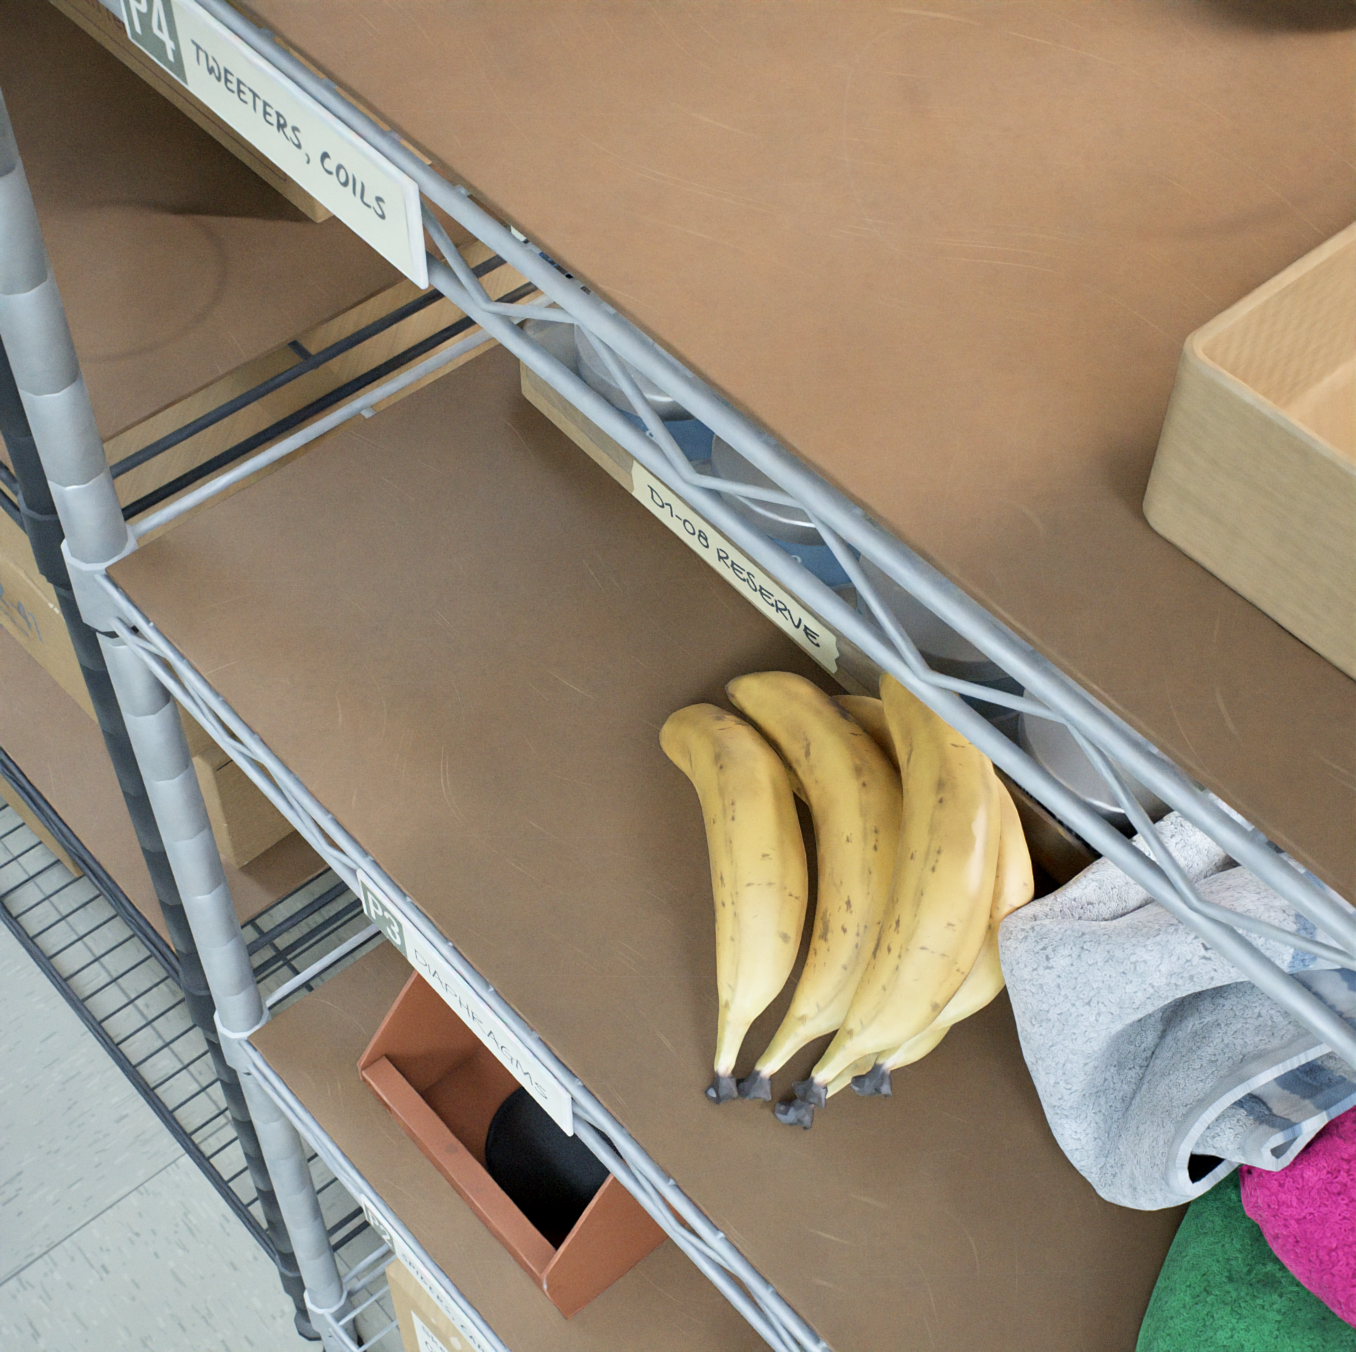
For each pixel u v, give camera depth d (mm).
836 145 481
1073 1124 723
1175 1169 649
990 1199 735
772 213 466
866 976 713
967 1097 758
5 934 1857
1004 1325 708
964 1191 736
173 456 1206
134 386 968
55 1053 1788
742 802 748
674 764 844
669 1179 742
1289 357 411
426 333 1270
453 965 794
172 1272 1674
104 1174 1723
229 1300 1661
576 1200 1147
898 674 431
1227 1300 661
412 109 486
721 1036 745
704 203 468
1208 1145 657
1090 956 693
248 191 1051
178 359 979
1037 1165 743
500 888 808
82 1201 1708
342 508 924
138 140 1074
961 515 413
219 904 1121
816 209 467
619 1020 775
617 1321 1119
